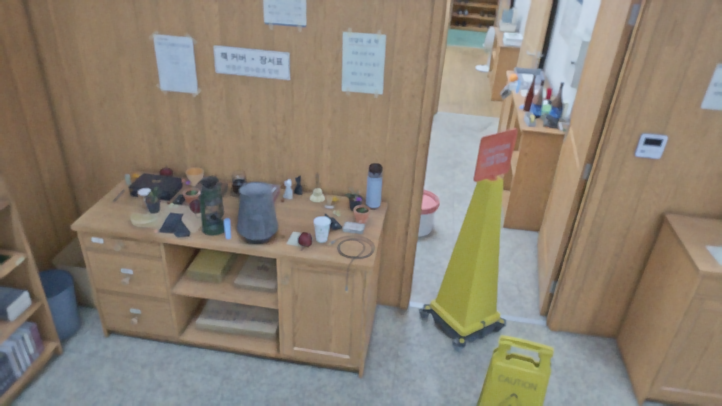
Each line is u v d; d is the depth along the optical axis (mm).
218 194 2609
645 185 2775
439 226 4288
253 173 3108
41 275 3060
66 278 3092
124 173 3250
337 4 2564
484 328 3146
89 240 2736
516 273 3811
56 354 2966
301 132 2930
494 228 2899
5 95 2754
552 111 4001
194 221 2765
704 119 2565
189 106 2957
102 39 2840
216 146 3056
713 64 2439
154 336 3019
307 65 2737
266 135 2972
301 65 2742
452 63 8313
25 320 2863
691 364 2695
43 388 2769
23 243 2582
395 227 3141
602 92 2723
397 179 2982
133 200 2917
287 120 2907
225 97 2896
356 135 2888
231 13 2665
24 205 2981
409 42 2600
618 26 2663
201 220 2619
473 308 3067
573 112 3524
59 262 3207
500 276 3771
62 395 2739
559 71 4570
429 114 2751
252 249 2589
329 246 2643
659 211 2834
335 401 2793
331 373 2950
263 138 2984
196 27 2728
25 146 2935
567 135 3606
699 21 2361
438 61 2652
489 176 2780
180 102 2953
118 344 3052
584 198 2902
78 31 2839
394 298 3407
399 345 3156
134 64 2883
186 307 3052
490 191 2766
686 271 2541
